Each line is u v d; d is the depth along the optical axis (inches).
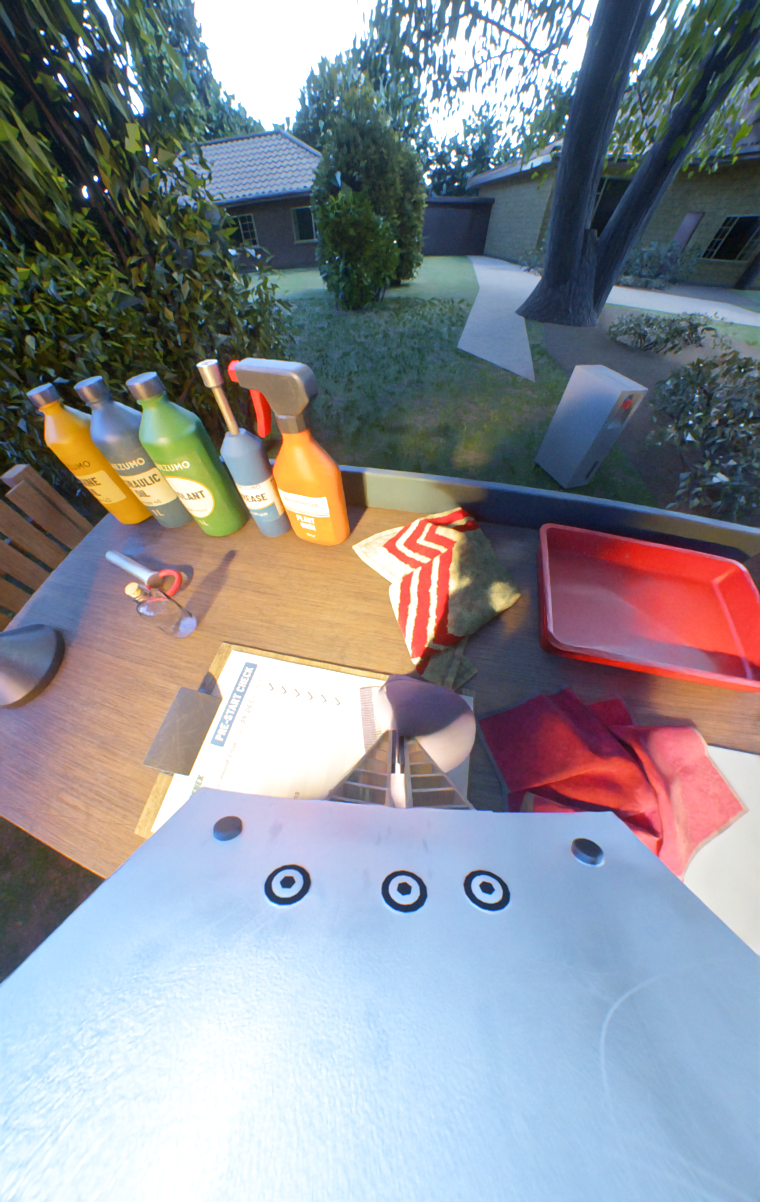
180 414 12.70
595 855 1.97
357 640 14.20
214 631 14.58
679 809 9.30
